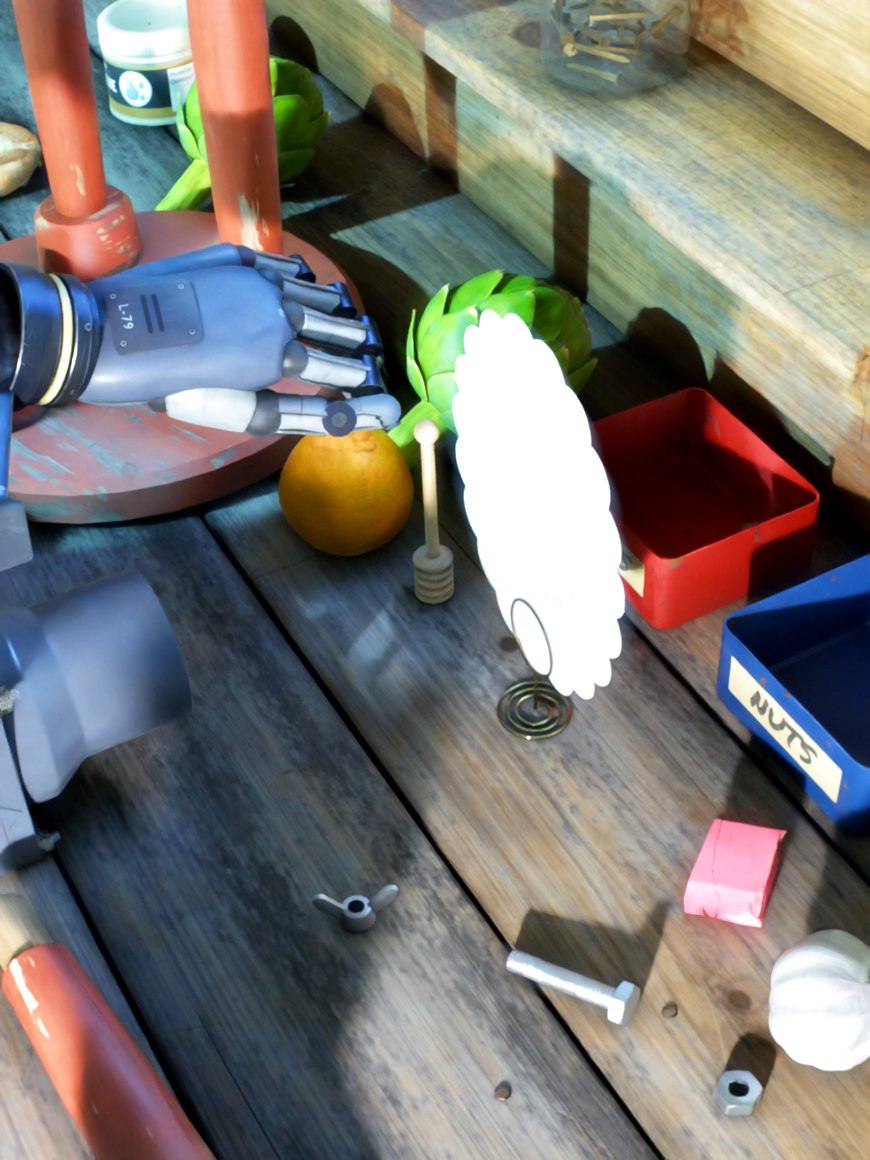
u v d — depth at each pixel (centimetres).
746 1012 73.9
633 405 105.6
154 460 98.0
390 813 83.1
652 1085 71.5
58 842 82.5
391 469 93.3
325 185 126.5
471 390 80.8
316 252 113.3
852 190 80.7
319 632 92.2
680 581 89.0
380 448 93.3
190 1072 72.9
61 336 76.0
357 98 134.9
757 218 79.0
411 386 108.3
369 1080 72.3
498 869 80.3
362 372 83.0
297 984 76.1
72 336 76.3
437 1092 71.8
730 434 97.1
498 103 91.1
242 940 77.9
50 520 98.4
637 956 76.3
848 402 91.4
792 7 84.4
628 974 75.7
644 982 75.3
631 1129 70.0
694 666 89.3
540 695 88.0
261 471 100.1
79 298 76.8
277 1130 70.7
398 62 125.9
